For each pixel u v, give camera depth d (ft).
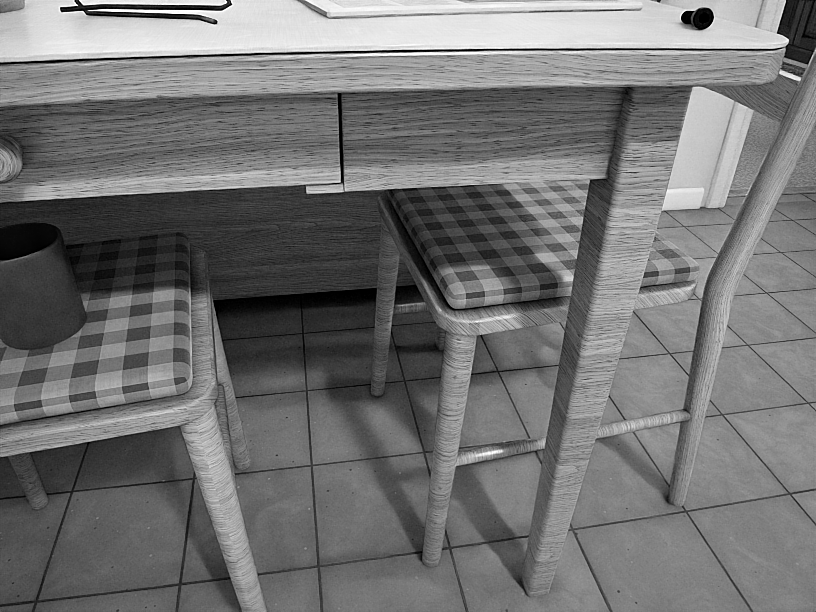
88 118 1.401
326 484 3.385
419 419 3.832
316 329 4.629
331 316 4.779
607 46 1.299
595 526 3.173
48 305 1.858
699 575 2.932
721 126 6.224
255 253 4.491
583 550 3.051
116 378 1.795
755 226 2.356
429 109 1.540
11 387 1.749
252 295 4.675
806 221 6.452
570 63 1.306
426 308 3.691
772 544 3.080
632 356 4.408
